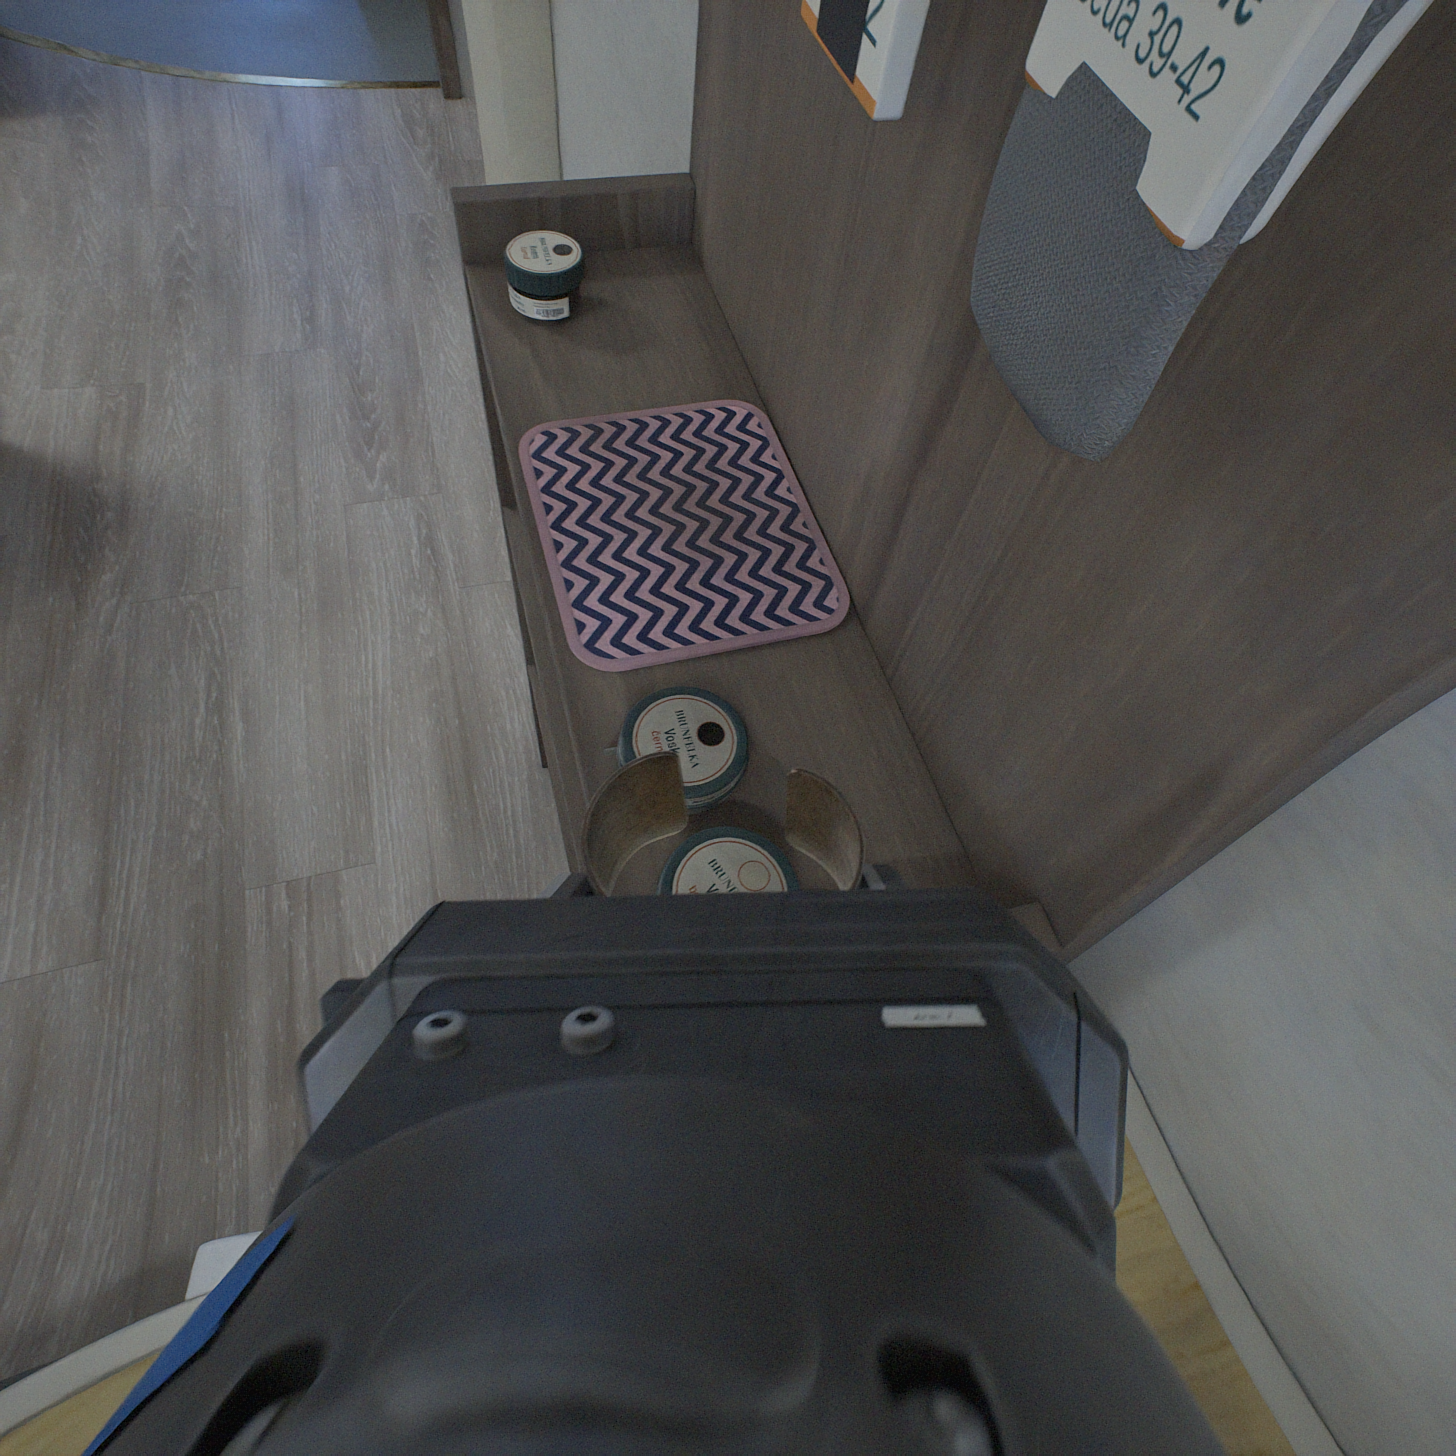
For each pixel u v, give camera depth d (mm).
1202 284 194
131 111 2443
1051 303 227
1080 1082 123
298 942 1319
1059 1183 83
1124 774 358
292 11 2821
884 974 121
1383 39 166
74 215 2194
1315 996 316
